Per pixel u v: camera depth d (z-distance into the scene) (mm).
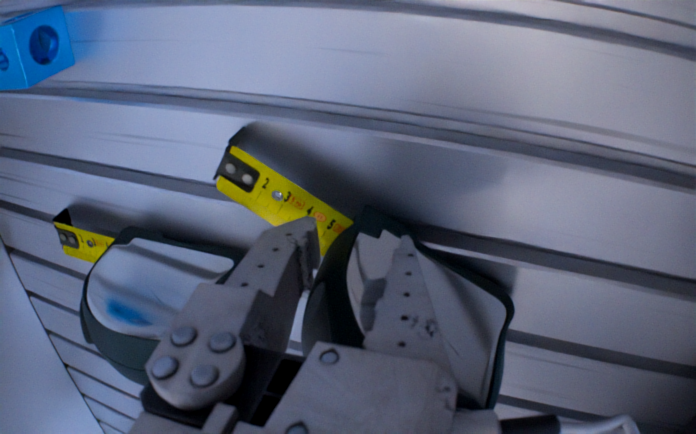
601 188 162
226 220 232
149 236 243
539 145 174
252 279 145
